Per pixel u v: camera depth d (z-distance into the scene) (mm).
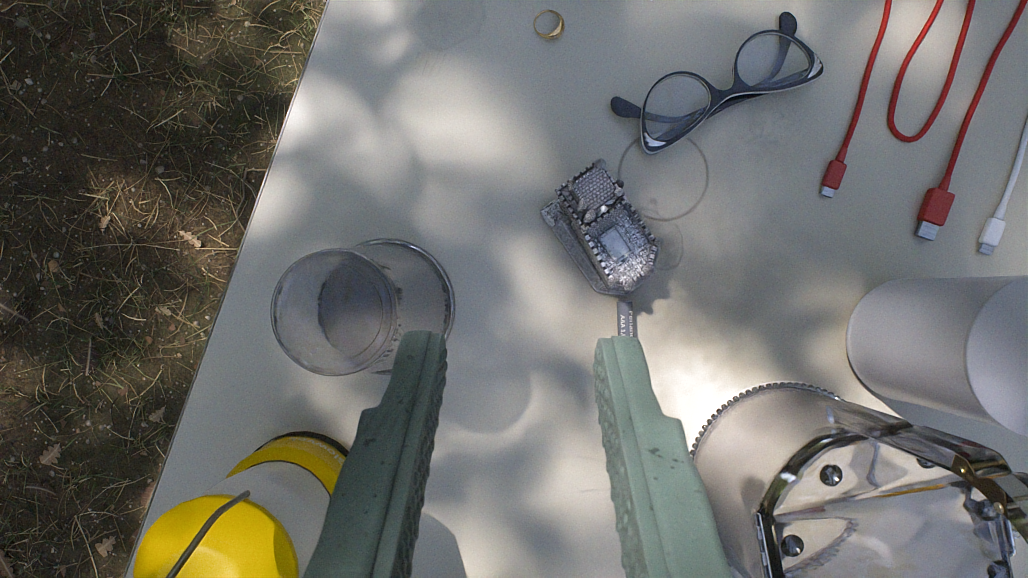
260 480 333
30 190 1131
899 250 425
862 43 423
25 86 1133
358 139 427
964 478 232
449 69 426
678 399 428
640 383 145
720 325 427
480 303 428
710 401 428
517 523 430
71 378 1139
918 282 383
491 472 429
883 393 408
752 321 427
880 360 381
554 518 430
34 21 1131
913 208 425
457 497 430
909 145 424
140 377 1139
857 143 424
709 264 426
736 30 424
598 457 429
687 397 428
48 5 1128
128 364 1129
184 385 1139
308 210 428
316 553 102
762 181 425
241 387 430
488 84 426
